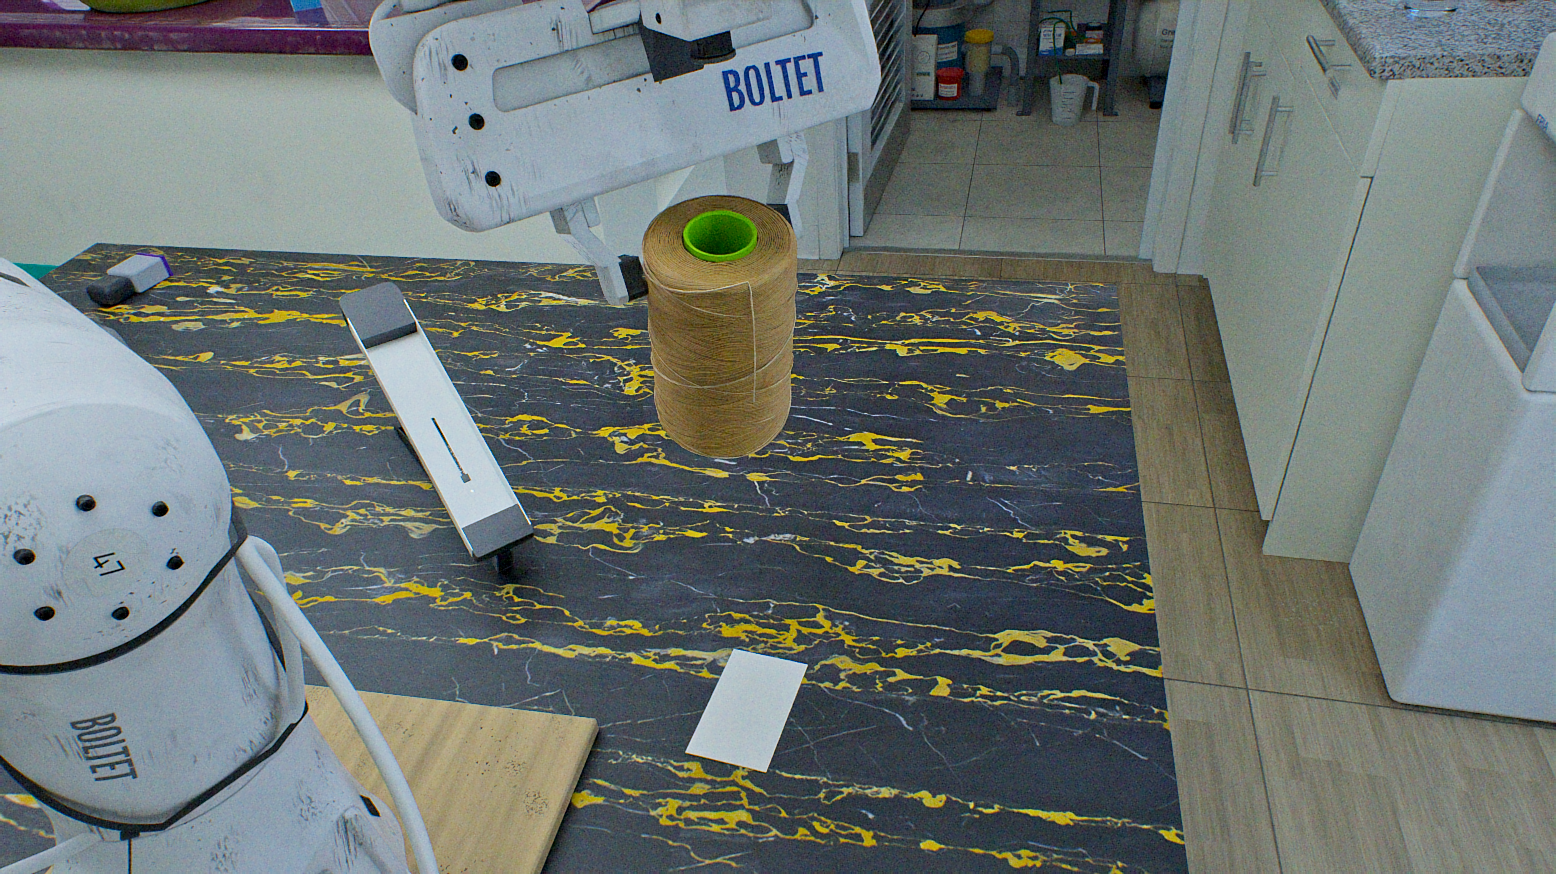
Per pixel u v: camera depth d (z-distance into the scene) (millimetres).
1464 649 1553
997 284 1148
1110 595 767
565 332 1122
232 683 477
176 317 1200
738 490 890
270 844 515
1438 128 1457
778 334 456
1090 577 783
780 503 873
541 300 1183
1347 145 1586
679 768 669
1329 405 1736
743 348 447
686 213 452
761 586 796
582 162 414
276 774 514
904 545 822
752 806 644
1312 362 1699
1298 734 1629
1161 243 2765
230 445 989
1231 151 2454
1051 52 3692
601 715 707
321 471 948
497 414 1004
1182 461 2173
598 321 1137
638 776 666
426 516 888
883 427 949
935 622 756
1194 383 2394
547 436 970
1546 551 1427
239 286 1253
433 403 844
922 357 1039
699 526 855
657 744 685
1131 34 3987
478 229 403
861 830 627
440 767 667
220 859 497
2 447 318
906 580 791
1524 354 1323
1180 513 2046
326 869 541
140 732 446
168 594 363
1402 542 1638
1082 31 3892
